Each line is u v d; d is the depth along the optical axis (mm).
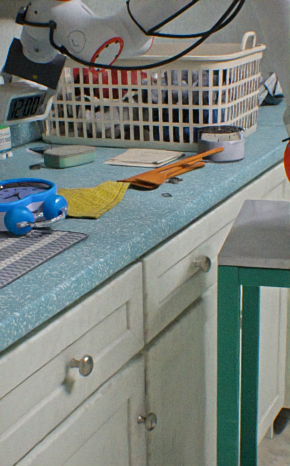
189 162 1732
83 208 1440
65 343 1164
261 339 2077
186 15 3001
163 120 2019
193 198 1516
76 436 1224
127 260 1271
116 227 1349
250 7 3630
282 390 2317
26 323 1027
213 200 1590
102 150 1972
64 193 1562
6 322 990
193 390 1665
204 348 1699
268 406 2226
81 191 1495
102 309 1257
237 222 1452
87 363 1169
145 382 1452
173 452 1600
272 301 2133
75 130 2022
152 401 1473
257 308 1628
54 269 1158
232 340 1315
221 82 1859
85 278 1154
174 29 2917
